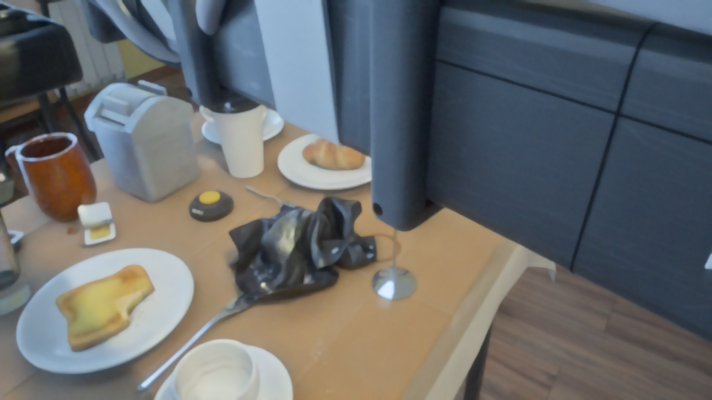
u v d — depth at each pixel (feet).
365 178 2.772
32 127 8.862
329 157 2.825
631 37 0.231
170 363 1.855
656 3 0.202
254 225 2.216
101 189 2.845
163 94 2.633
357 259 2.221
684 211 0.241
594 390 4.511
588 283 5.597
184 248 2.414
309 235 2.221
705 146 0.222
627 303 5.348
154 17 0.576
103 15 0.696
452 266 2.278
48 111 6.032
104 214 2.506
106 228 2.525
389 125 0.330
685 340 4.940
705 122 0.219
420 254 2.347
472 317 2.293
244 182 2.879
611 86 0.241
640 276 0.271
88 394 1.776
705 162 0.225
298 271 2.134
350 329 1.992
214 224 2.562
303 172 2.887
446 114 0.321
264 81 0.472
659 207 0.249
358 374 1.825
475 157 0.318
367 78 0.369
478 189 0.328
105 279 2.142
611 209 0.267
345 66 0.381
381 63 0.312
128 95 2.570
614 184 0.260
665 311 0.270
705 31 0.200
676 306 0.264
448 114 0.320
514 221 0.318
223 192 2.676
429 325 2.003
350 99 0.393
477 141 0.312
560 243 0.300
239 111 2.637
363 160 2.868
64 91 6.537
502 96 0.286
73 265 2.329
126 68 10.023
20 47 0.954
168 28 0.569
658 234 0.255
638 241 0.264
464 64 0.295
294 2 0.377
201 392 1.700
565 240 0.296
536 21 0.258
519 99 0.279
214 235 2.490
